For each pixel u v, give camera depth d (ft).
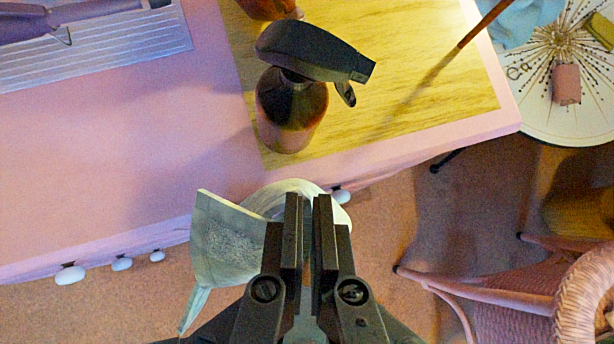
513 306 2.199
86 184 1.273
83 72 1.338
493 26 2.652
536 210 4.217
